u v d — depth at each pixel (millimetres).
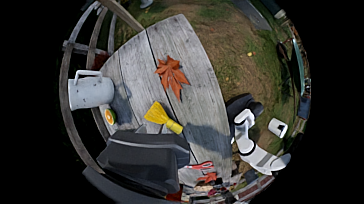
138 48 235
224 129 217
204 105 221
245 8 649
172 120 218
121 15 433
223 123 217
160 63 218
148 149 62
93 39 502
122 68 250
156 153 57
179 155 69
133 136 77
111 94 247
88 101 138
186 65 219
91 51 513
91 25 612
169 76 228
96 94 171
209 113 221
